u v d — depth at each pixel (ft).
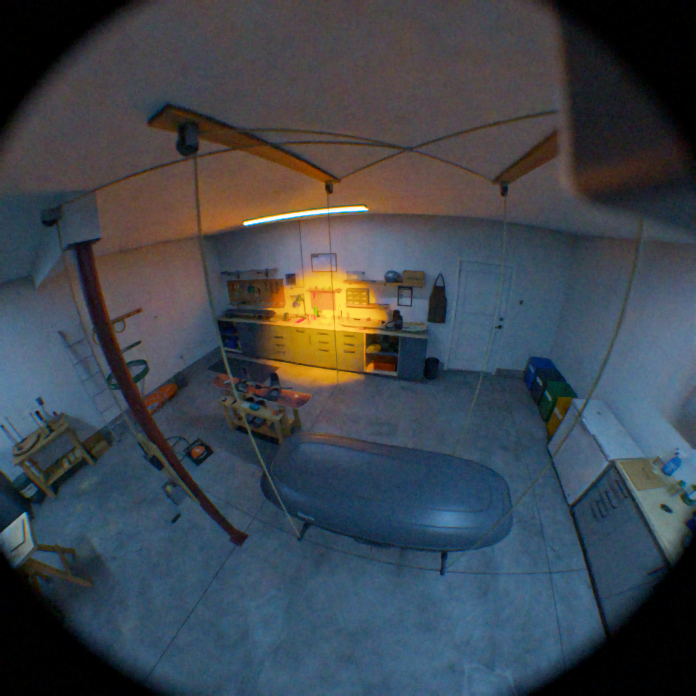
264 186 4.072
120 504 5.294
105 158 1.175
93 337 7.750
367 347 13.679
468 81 0.891
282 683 1.821
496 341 12.092
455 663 1.981
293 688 1.746
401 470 4.600
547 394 8.786
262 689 1.647
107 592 2.537
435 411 10.647
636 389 4.210
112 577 2.968
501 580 3.520
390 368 13.800
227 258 15.719
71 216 1.483
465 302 11.938
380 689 1.732
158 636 2.108
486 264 10.692
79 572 2.615
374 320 13.821
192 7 0.308
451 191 4.721
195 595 3.386
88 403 7.531
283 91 1.116
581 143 0.186
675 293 2.804
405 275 11.696
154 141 1.294
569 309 9.031
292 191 4.925
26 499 3.504
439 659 2.143
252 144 1.892
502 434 8.624
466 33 0.505
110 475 6.292
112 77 0.469
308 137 2.032
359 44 0.689
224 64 0.710
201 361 15.607
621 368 5.081
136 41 0.352
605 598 1.756
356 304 13.511
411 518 3.588
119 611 2.252
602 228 4.466
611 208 0.211
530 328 11.033
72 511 4.222
